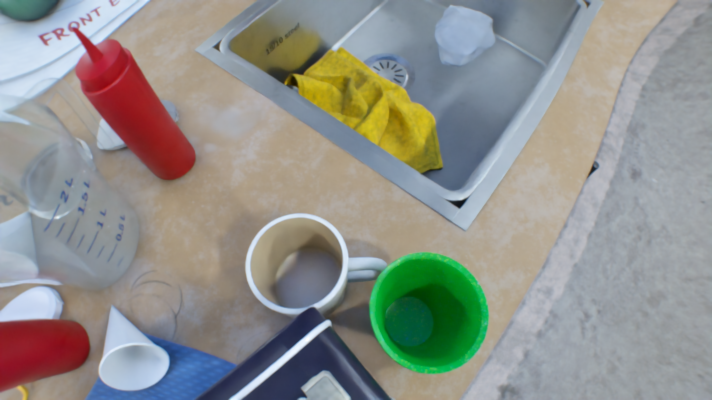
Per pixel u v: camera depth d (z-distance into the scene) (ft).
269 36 1.829
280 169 1.368
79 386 1.059
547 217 1.282
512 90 2.241
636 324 3.801
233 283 1.205
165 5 1.762
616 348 3.705
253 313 1.168
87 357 1.096
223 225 1.284
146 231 1.278
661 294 3.933
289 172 1.363
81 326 1.122
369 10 2.471
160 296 1.189
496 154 1.377
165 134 1.157
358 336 1.137
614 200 4.441
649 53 5.518
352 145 1.399
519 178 1.343
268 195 1.327
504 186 1.331
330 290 1.173
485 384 3.661
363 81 2.121
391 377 1.091
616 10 1.750
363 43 2.398
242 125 1.446
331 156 1.388
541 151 1.387
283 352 0.637
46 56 1.622
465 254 1.235
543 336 3.830
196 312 1.170
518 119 1.438
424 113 2.112
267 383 0.616
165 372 1.066
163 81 1.543
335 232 0.943
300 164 1.376
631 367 3.620
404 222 1.281
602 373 3.605
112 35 1.700
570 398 3.523
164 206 1.315
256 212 1.302
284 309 0.870
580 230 4.293
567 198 1.310
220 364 1.105
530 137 1.411
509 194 1.318
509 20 2.255
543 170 1.355
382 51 2.369
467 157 2.059
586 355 3.705
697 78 5.253
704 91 5.146
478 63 2.326
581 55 1.600
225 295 1.190
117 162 1.390
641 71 5.365
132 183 1.353
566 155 1.380
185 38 1.644
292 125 1.443
